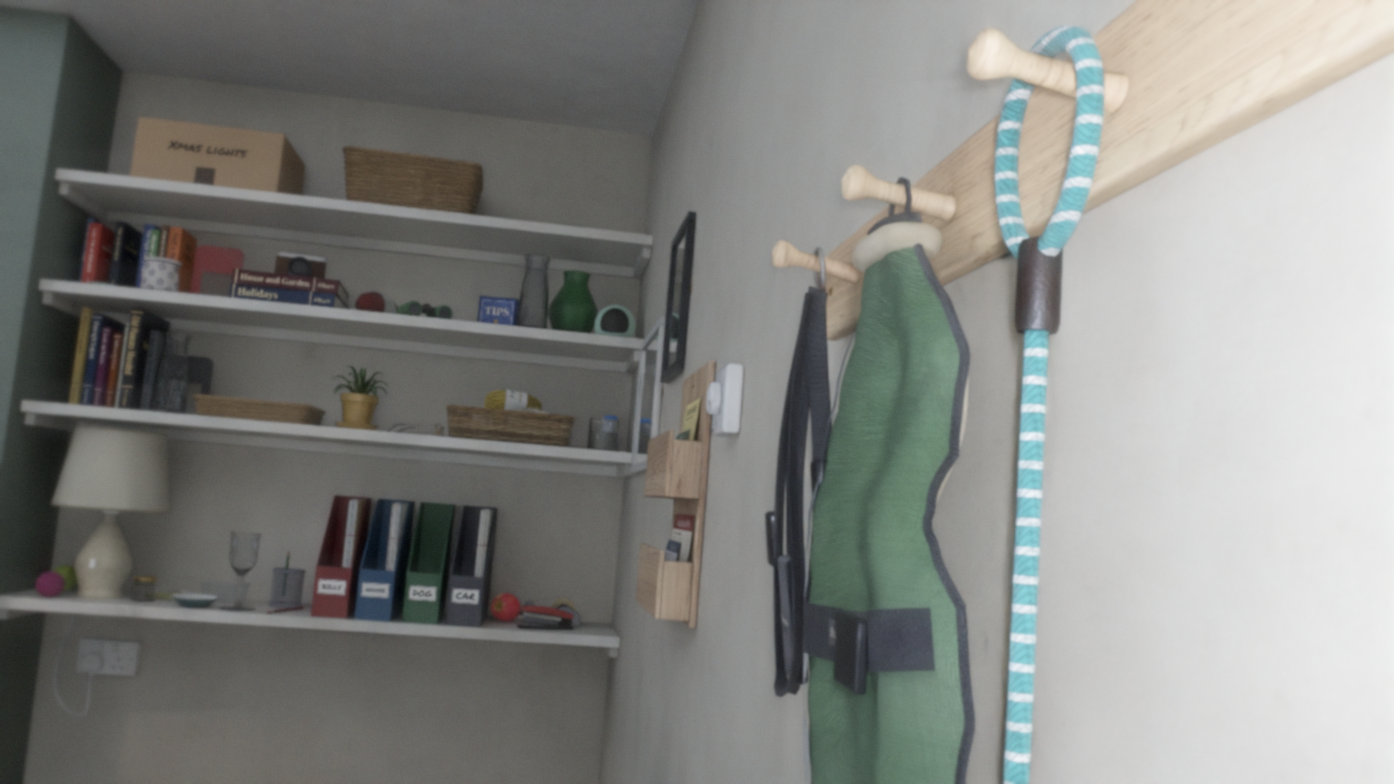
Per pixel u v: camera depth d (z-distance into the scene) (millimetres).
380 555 2838
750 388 1307
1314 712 338
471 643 2881
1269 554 366
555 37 2486
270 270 2898
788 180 1200
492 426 2687
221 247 2777
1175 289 436
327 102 2967
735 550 1306
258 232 2883
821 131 1067
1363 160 339
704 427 1565
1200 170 426
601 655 2930
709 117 1910
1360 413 331
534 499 2945
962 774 501
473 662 2877
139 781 2721
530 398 2788
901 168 805
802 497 873
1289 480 360
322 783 2788
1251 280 389
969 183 625
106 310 2779
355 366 2907
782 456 836
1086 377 502
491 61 2652
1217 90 392
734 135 1611
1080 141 417
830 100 1042
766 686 1080
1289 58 354
